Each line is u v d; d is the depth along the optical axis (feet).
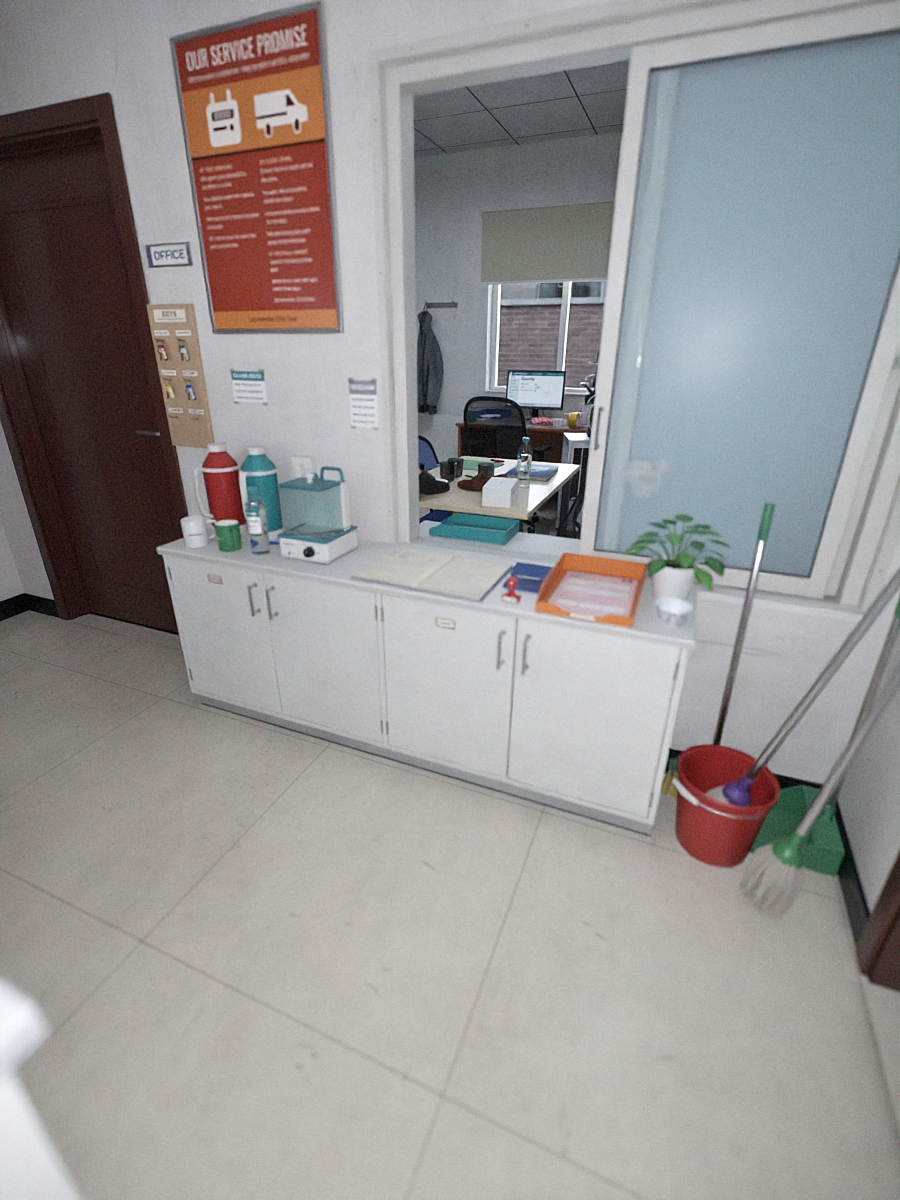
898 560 4.784
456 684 5.610
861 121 4.014
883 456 4.672
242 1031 3.945
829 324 4.497
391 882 5.049
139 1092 3.619
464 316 16.586
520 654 5.195
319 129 5.267
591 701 5.089
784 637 5.370
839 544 5.112
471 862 5.249
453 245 15.987
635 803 5.311
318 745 6.778
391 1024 3.990
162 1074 3.709
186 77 5.566
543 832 5.579
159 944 4.515
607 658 4.871
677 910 4.812
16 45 6.187
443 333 17.003
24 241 7.560
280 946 4.505
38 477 8.947
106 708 7.446
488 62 4.674
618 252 4.841
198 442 7.199
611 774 5.295
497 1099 3.595
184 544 6.619
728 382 4.906
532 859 5.284
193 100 5.623
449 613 5.330
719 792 5.250
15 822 5.660
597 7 4.208
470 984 4.244
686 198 4.552
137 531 8.819
